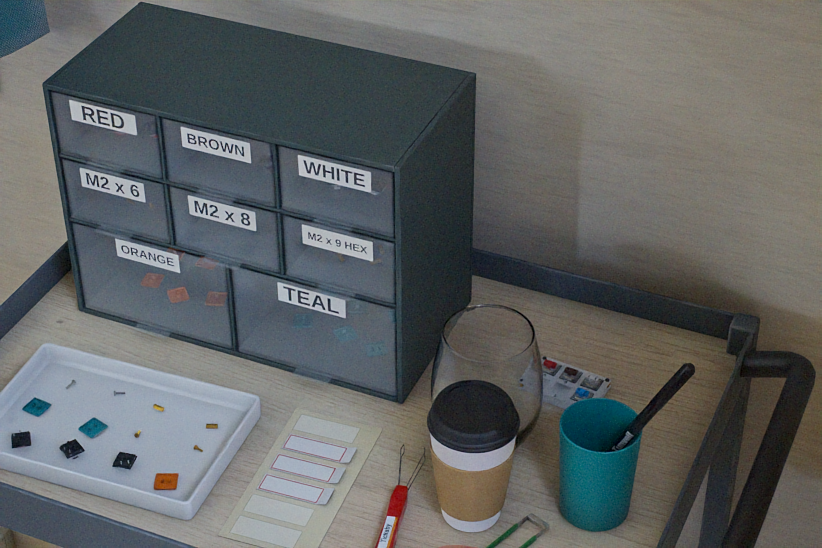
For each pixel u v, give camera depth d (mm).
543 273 1436
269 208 1270
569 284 1431
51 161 1669
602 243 1441
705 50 1292
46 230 1732
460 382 1188
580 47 1337
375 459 1281
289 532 1218
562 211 1439
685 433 1302
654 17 1294
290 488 1254
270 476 1265
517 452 1286
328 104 1264
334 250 1267
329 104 1264
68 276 1473
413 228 1252
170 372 1366
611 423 1218
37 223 1732
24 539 2082
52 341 1399
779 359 1319
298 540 1212
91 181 1334
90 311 1425
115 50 1334
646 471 1268
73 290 1456
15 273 1793
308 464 1275
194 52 1330
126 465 1259
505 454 1168
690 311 1394
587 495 1192
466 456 1155
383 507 1239
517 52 1365
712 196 1366
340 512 1235
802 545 1546
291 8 1435
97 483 1239
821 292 1376
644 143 1364
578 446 1167
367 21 1410
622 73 1335
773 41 1264
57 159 1335
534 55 1360
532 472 1268
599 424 1222
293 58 1322
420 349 1340
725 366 1367
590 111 1368
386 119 1246
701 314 1391
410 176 1218
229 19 1470
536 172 1427
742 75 1291
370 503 1243
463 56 1389
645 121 1352
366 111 1256
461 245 1374
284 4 1436
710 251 1399
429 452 1287
